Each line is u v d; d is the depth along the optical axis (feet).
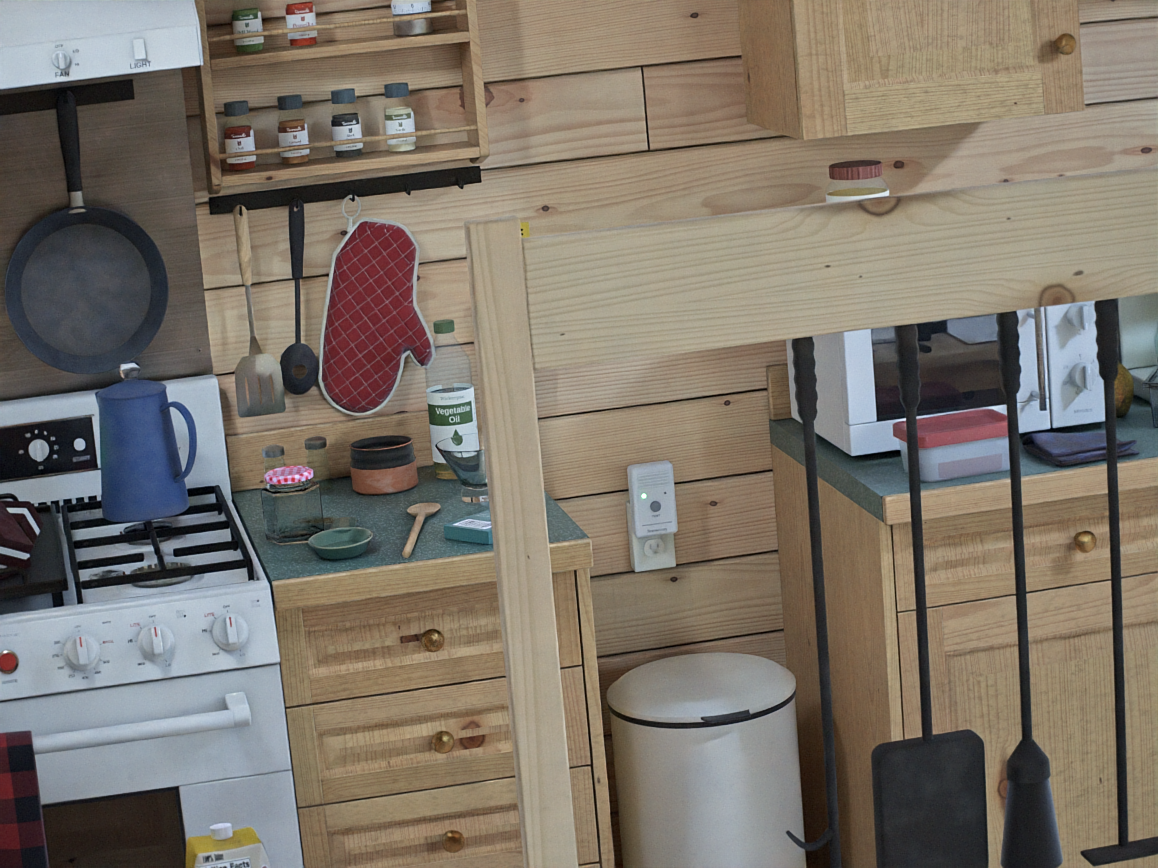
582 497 15.692
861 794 14.897
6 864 12.881
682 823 14.661
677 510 15.804
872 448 14.584
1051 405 14.758
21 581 13.318
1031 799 8.694
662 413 15.685
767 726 14.649
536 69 15.190
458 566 13.478
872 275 8.148
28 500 14.744
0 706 12.984
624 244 7.978
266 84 14.901
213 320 15.070
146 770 13.185
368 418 15.287
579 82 15.252
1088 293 8.299
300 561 13.655
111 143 14.777
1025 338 14.653
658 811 14.709
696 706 14.546
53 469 14.748
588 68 15.248
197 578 13.620
